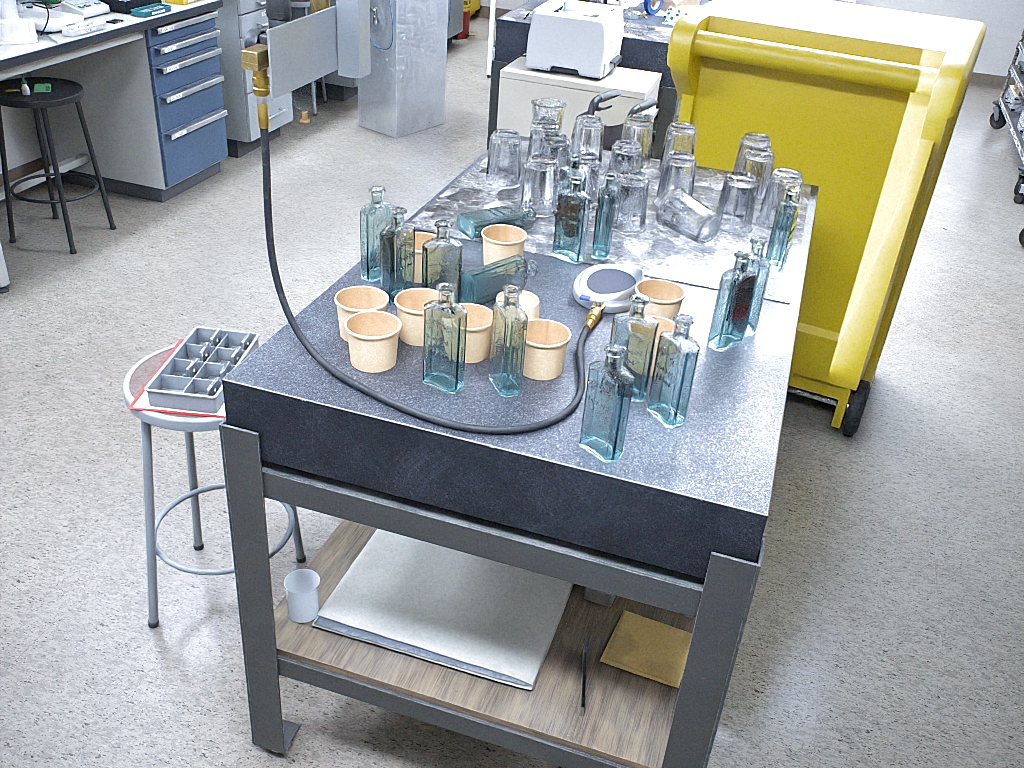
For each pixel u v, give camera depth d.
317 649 1.940
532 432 1.548
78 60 4.404
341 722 2.201
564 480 1.497
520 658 1.940
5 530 2.660
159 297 3.854
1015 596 2.727
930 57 2.683
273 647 1.916
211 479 2.907
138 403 2.069
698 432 1.583
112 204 4.602
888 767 2.209
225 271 4.092
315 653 1.931
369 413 1.561
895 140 2.821
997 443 3.388
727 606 1.507
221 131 4.911
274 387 1.606
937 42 2.745
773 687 2.380
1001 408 3.592
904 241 3.105
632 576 1.545
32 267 3.993
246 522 1.760
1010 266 4.743
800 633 2.542
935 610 2.654
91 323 3.642
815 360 3.234
